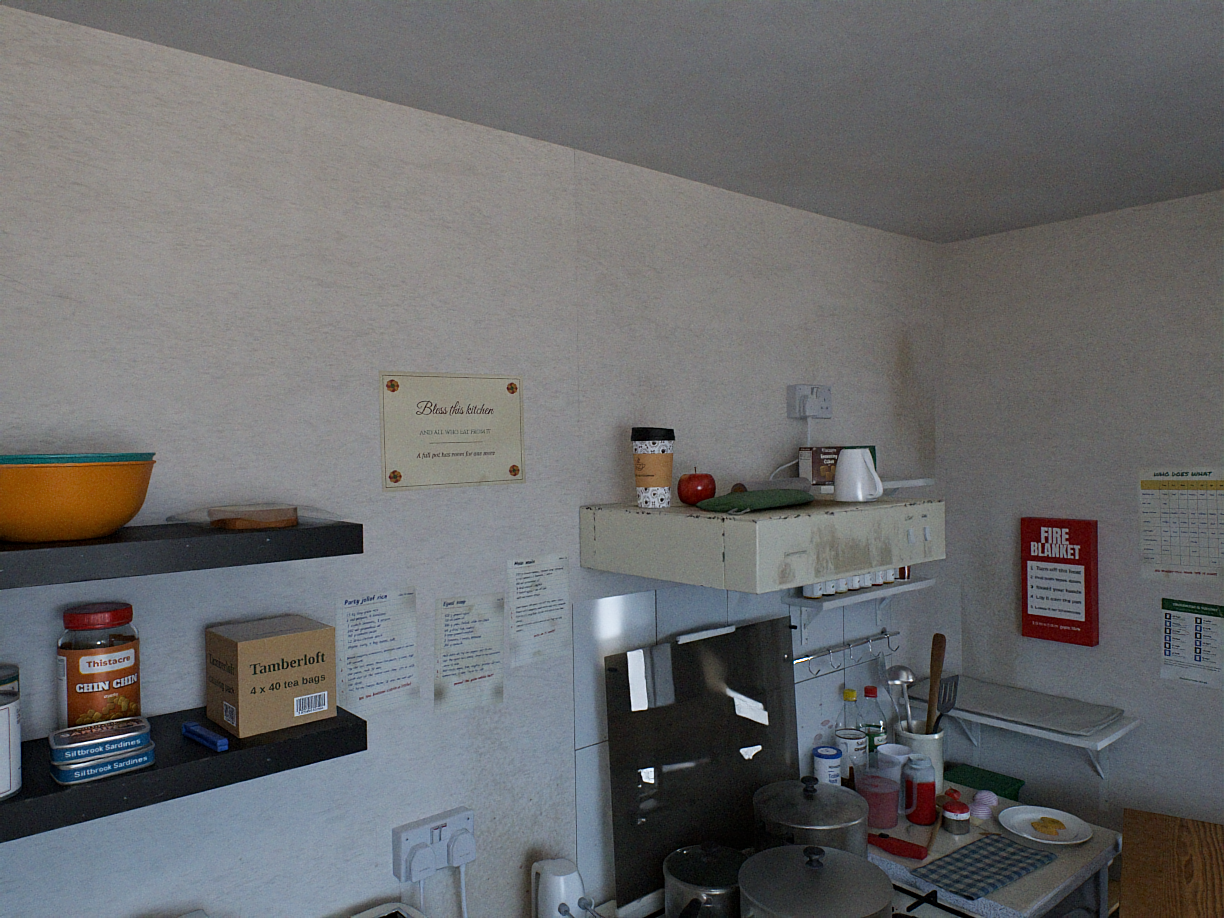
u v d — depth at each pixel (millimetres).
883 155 1843
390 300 1522
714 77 1449
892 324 2543
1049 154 1855
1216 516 2181
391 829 1520
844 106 1576
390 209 1523
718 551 1499
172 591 1295
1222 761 2182
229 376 1348
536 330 1723
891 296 2540
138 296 1267
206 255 1327
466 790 1617
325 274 1447
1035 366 2512
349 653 1471
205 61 1327
